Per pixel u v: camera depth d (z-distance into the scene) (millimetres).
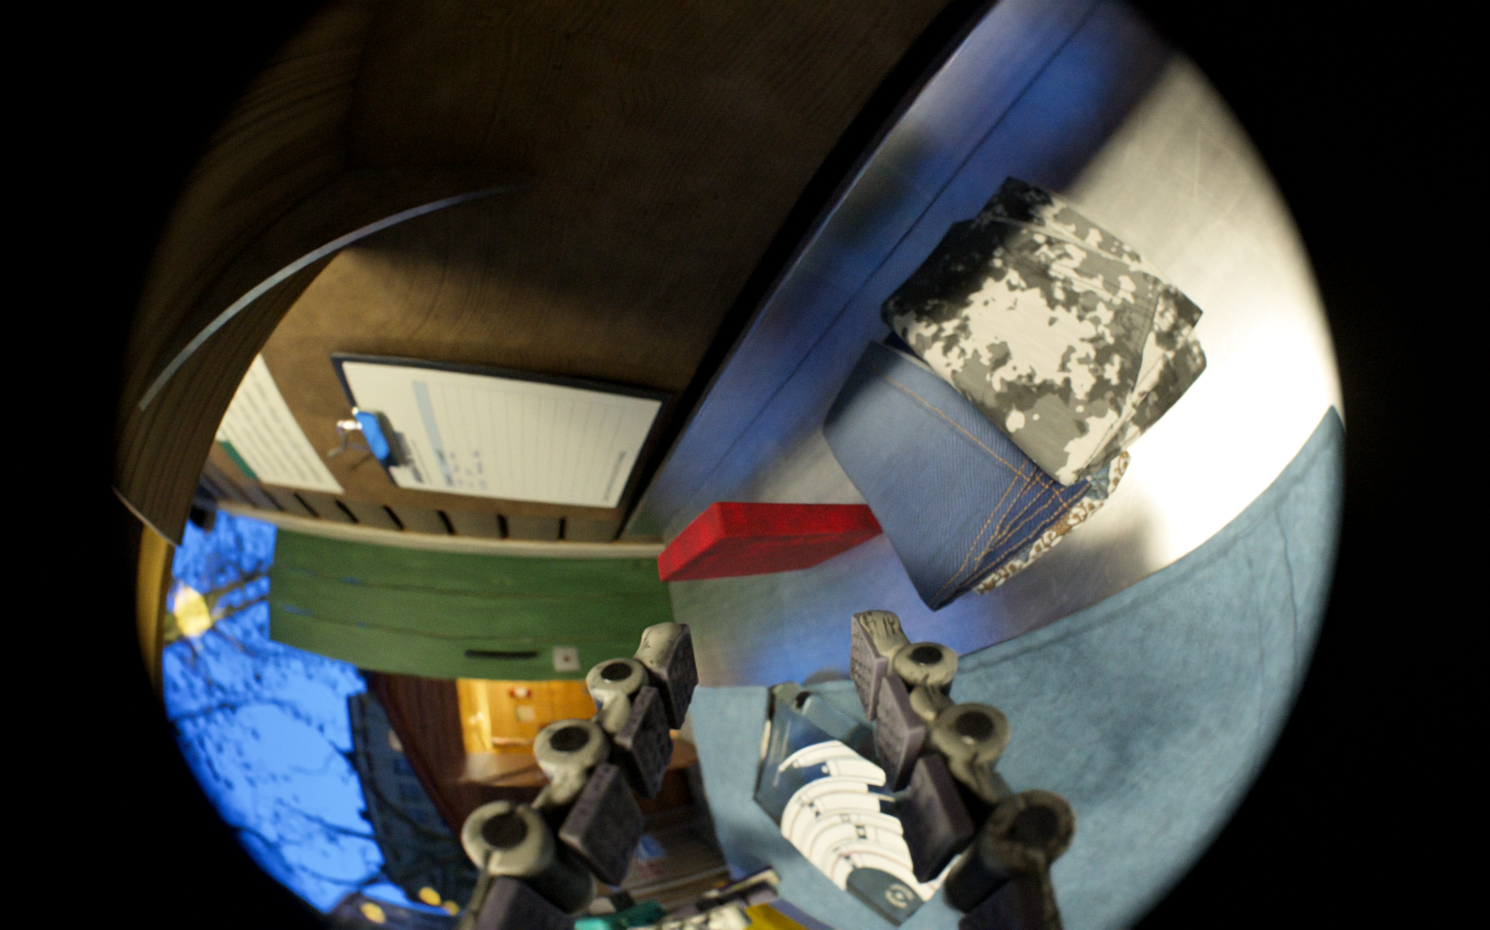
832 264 215
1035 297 112
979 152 132
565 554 733
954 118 117
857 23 82
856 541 214
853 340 244
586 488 409
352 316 159
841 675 223
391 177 91
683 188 175
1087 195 81
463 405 256
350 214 68
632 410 309
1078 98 54
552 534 653
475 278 185
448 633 631
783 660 283
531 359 261
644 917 128
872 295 227
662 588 956
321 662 2411
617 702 64
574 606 823
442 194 99
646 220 189
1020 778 91
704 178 172
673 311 257
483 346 235
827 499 260
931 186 162
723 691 363
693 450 384
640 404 305
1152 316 63
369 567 577
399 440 266
